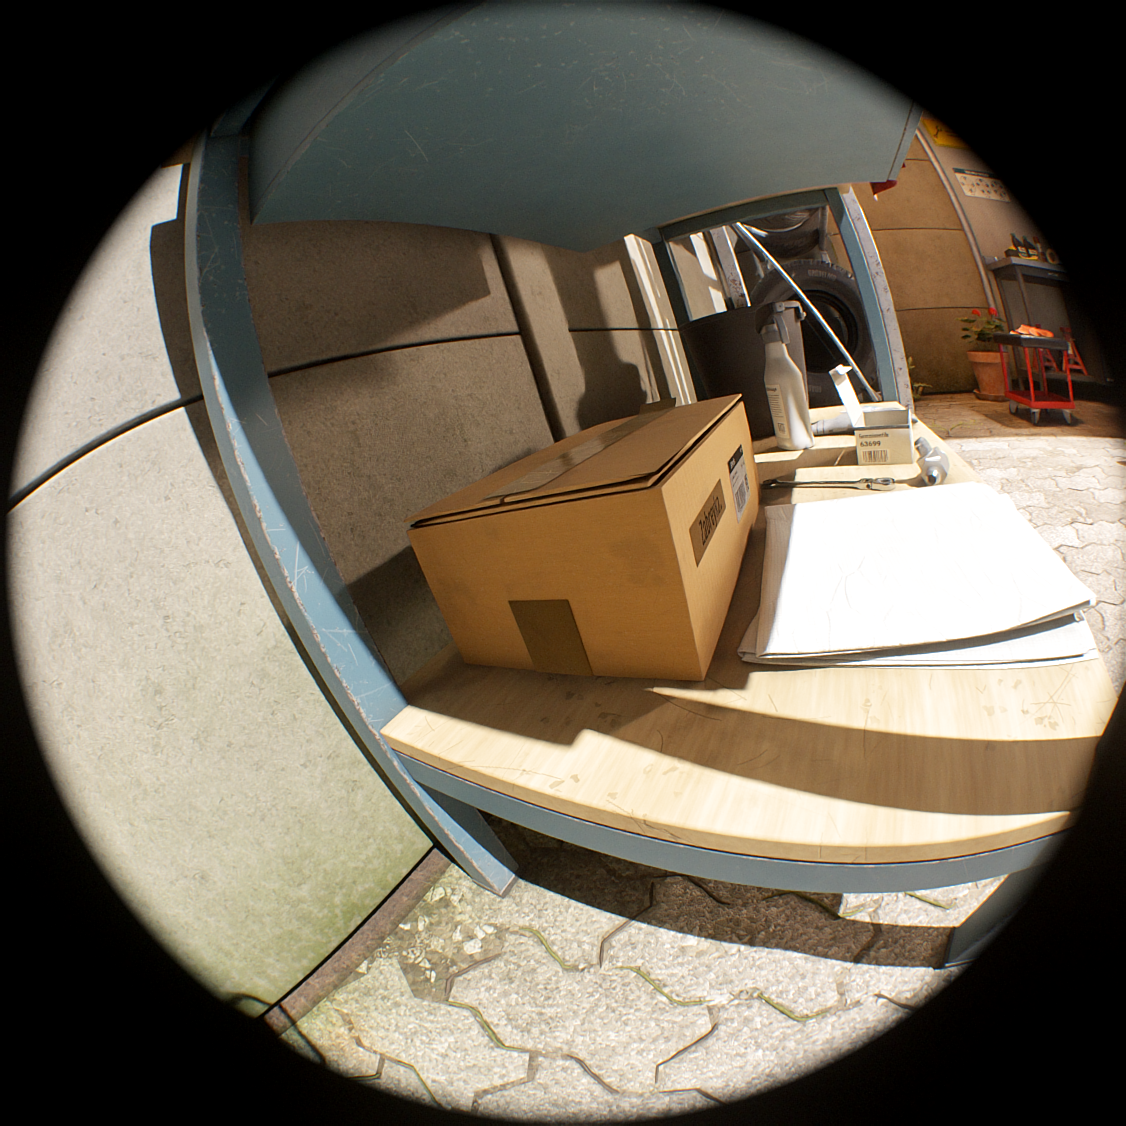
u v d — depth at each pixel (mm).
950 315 1762
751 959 245
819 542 336
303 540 261
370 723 292
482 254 579
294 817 320
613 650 276
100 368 178
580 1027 218
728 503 344
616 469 244
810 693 213
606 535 241
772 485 533
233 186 171
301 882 303
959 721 149
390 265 443
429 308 498
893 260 1811
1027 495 702
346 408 408
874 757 159
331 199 227
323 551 273
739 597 328
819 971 203
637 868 379
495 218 383
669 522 221
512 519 267
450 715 295
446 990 268
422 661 476
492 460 590
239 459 223
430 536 309
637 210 452
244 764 291
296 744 339
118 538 215
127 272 171
